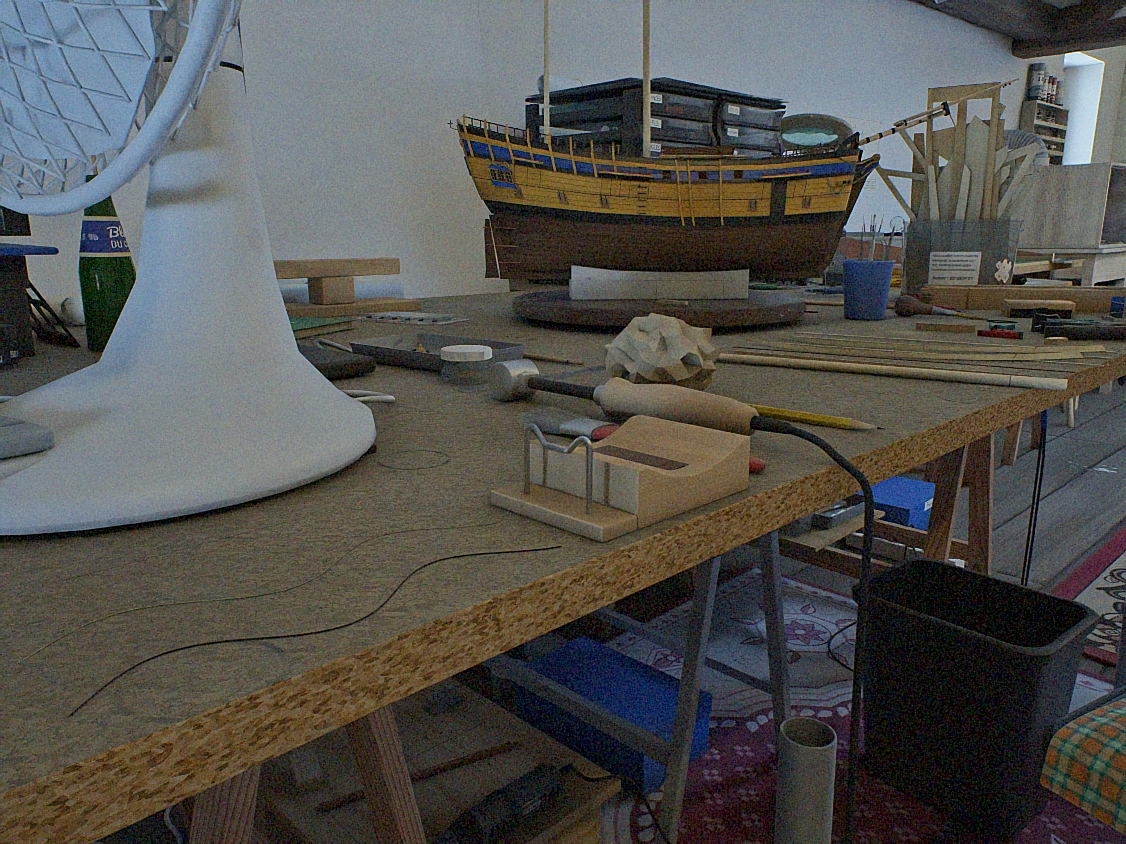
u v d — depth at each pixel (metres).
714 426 0.569
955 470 1.803
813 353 0.980
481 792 1.217
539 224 1.274
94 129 0.380
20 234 0.973
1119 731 0.805
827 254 1.335
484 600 0.334
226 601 0.334
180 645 0.300
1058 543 2.552
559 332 1.182
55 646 0.300
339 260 1.408
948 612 1.519
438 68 1.821
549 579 0.356
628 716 1.438
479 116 1.898
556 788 1.179
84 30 0.348
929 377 0.808
